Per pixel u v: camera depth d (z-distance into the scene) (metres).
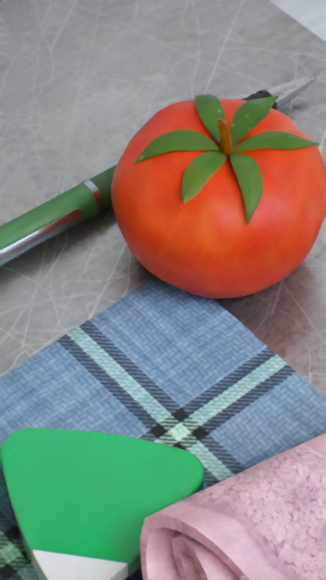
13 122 0.501
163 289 0.457
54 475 0.403
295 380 0.437
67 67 0.516
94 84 0.511
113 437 0.410
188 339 0.446
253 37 0.524
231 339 0.446
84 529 0.393
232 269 0.432
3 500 0.415
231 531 0.362
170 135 0.434
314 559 0.365
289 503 0.368
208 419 0.430
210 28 0.527
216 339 0.446
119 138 0.496
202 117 0.440
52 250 0.469
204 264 0.430
